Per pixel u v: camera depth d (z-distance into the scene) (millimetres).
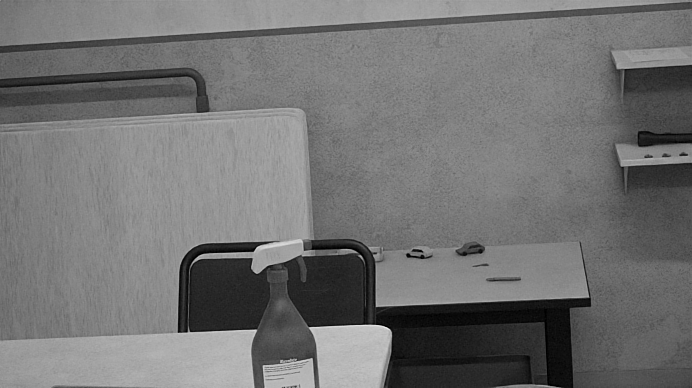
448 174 4642
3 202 4474
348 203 4689
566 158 4600
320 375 2786
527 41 4540
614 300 4675
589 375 4721
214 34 4621
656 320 4675
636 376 4708
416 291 4131
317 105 4636
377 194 4675
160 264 4439
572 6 4507
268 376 2614
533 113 4581
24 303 4487
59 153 4447
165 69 4598
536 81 4561
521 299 3991
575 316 4696
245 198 4401
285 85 4633
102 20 4644
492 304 3993
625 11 4496
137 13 4630
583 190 4615
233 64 4634
